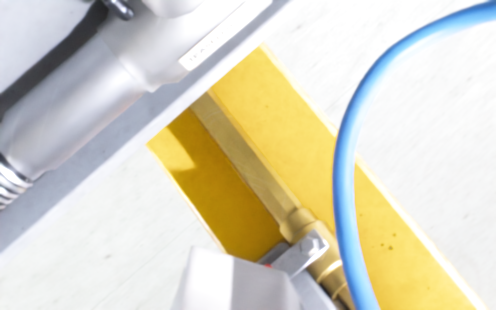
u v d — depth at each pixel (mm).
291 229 683
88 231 1869
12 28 443
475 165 2946
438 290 671
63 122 454
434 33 512
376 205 702
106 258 1996
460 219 3289
